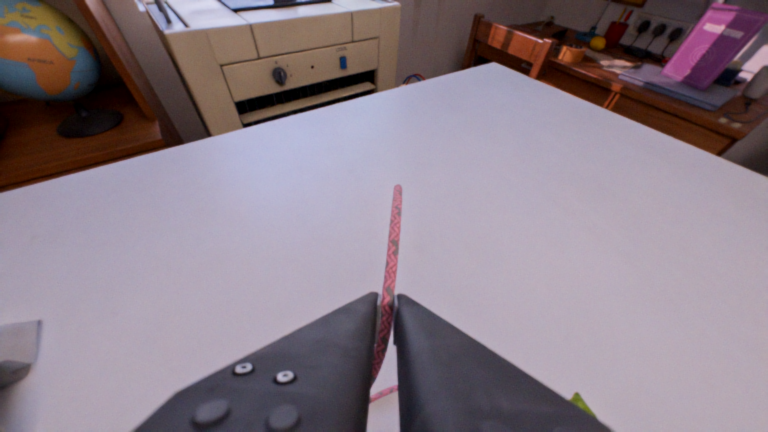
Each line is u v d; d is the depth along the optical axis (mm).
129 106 759
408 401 52
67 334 264
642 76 1081
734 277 338
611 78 1118
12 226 345
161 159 444
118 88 825
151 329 270
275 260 328
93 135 662
